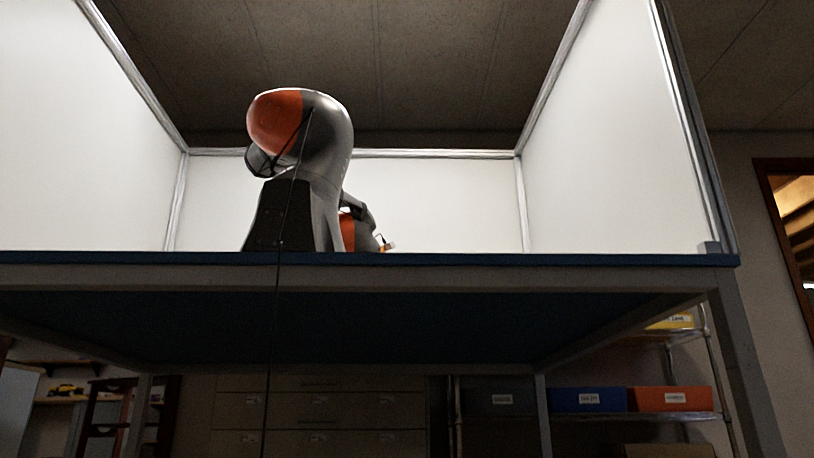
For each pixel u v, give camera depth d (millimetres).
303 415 2212
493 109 3112
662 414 2359
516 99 3021
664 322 2420
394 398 2242
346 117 1170
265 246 924
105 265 904
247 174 2437
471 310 1235
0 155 1294
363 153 2466
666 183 1183
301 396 2244
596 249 1578
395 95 2984
